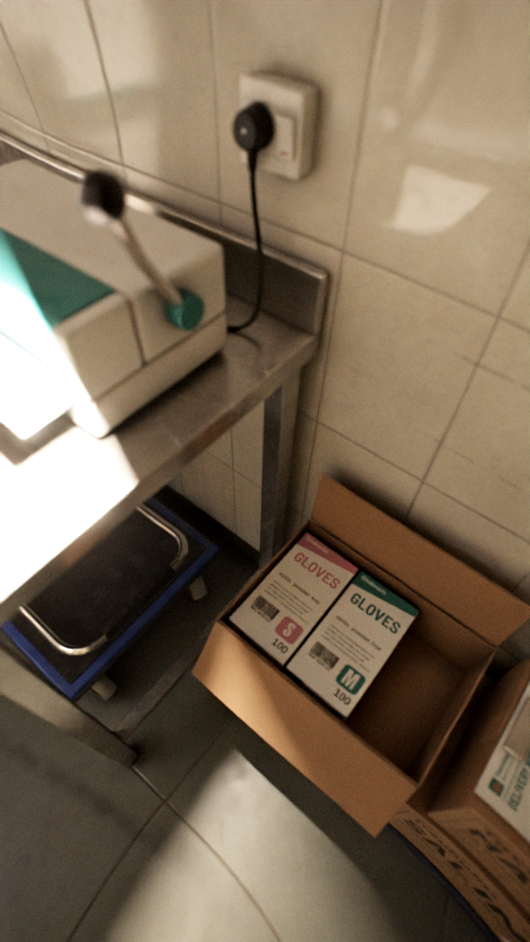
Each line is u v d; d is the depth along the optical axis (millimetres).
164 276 507
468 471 693
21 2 693
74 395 523
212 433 602
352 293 630
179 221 717
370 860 1029
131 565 1230
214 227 690
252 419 962
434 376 630
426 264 542
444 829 781
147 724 1178
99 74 666
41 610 1153
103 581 1202
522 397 569
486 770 655
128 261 521
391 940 975
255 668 798
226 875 1009
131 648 1288
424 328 595
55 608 1157
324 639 830
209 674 852
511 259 481
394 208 524
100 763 1123
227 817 1067
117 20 604
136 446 561
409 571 847
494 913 840
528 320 508
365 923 982
